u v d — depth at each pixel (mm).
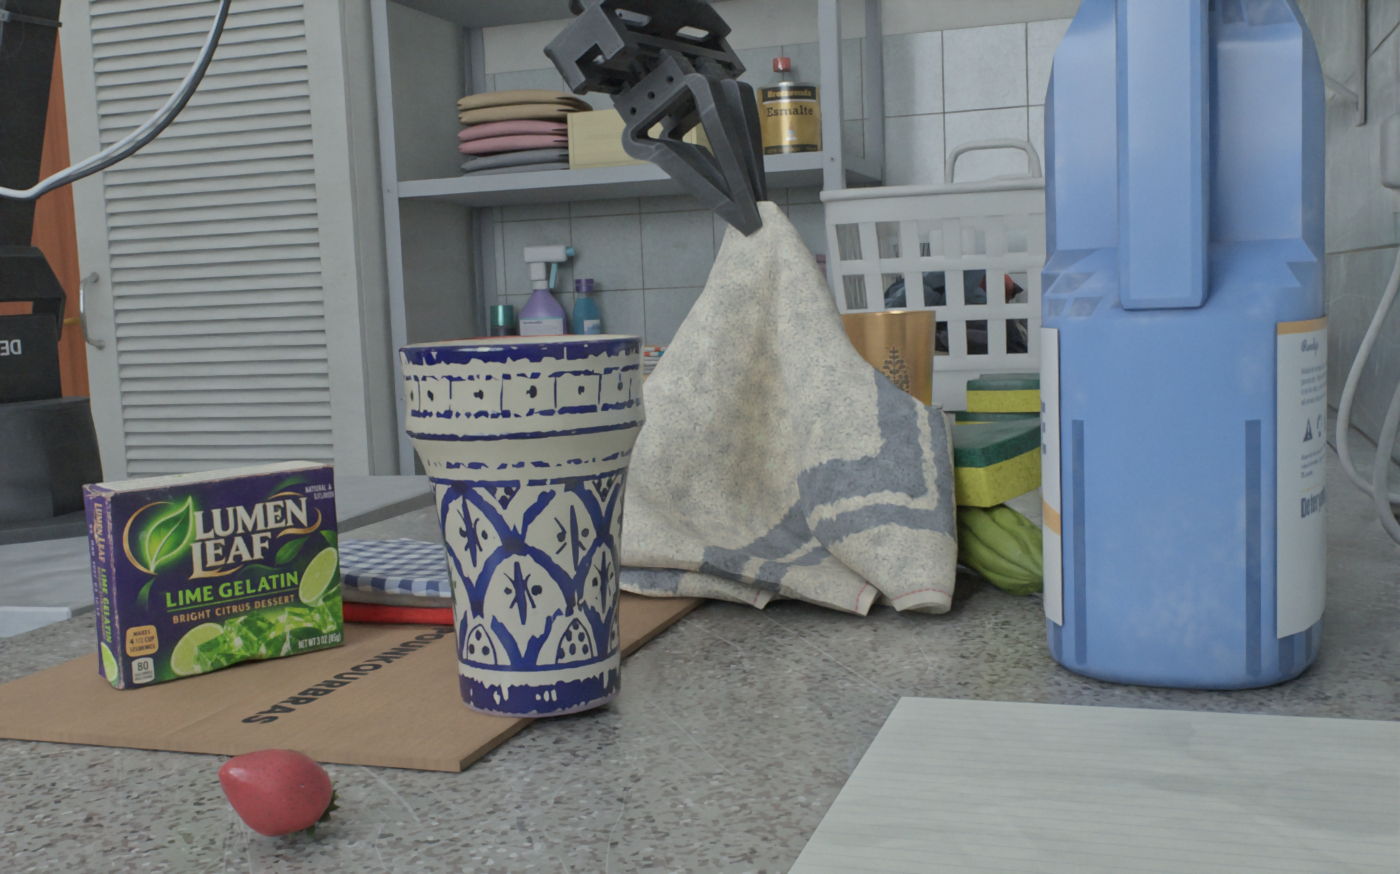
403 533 861
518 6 2707
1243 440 454
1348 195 1260
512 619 452
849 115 2691
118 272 2708
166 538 514
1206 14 449
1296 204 477
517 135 2625
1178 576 463
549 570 450
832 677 504
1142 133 453
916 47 2638
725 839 359
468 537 452
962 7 2612
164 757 444
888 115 2668
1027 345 1642
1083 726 433
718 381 676
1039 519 818
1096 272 491
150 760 442
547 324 2827
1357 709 443
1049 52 2566
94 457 961
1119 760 402
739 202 697
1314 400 472
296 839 371
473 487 446
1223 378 453
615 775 410
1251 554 458
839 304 1541
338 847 364
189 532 519
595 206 2871
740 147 714
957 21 2618
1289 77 473
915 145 2658
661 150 693
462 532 453
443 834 370
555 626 454
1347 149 1265
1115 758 403
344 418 2577
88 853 367
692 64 717
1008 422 691
